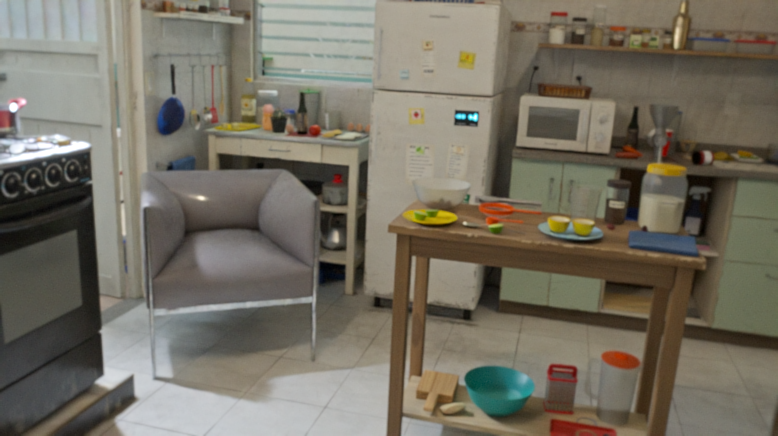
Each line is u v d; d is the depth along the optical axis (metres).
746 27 3.316
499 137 3.593
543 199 3.310
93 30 3.186
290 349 3.002
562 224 1.954
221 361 2.855
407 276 2.060
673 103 3.483
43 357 2.098
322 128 3.992
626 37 3.467
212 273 2.662
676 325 1.886
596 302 3.362
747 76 3.365
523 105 3.279
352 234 3.616
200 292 2.642
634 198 3.638
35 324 2.083
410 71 3.115
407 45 3.091
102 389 2.388
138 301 3.452
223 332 3.140
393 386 2.161
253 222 3.169
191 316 3.301
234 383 2.677
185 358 2.865
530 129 3.578
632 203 3.647
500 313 3.542
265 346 3.018
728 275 3.170
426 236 1.991
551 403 2.262
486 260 1.997
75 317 2.224
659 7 3.395
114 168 3.296
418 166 3.210
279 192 2.991
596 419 2.241
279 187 3.041
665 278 1.876
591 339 3.271
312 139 3.527
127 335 3.054
